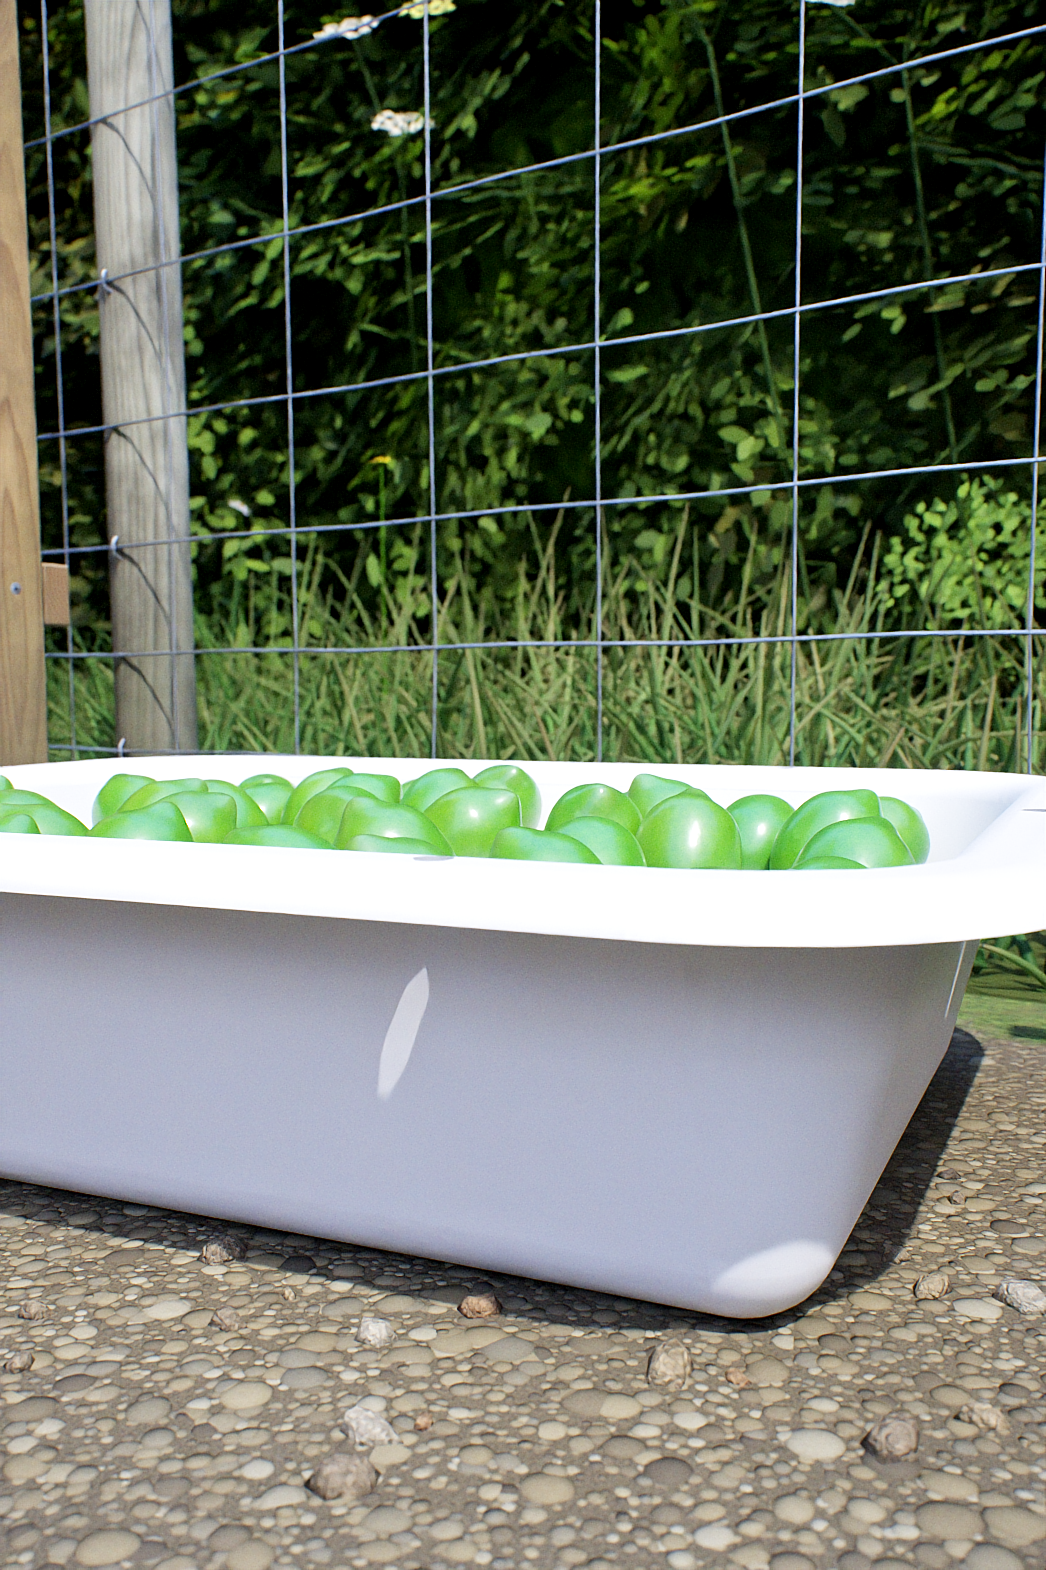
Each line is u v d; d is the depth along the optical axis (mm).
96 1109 477
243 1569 301
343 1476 327
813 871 341
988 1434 352
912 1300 426
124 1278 446
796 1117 374
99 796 726
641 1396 370
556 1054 390
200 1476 335
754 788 726
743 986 361
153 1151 472
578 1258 411
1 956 471
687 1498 325
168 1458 343
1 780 684
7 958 470
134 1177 481
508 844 448
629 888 329
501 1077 400
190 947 434
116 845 404
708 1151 380
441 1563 302
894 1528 313
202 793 581
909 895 321
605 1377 380
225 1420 360
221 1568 301
